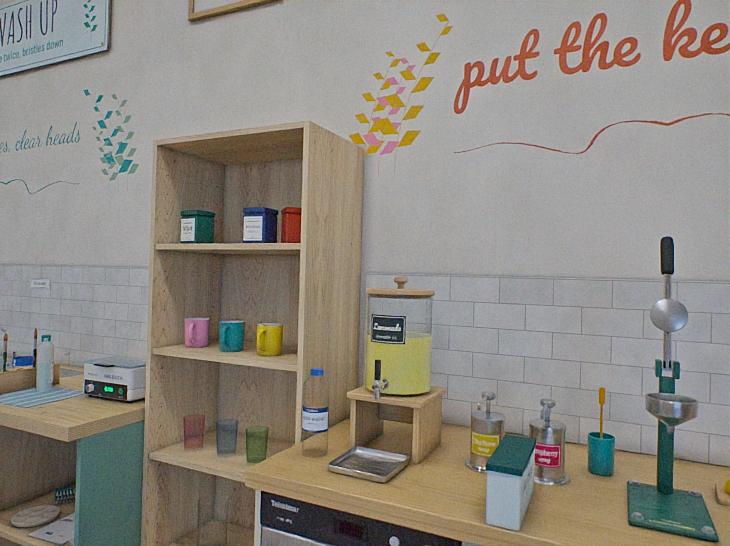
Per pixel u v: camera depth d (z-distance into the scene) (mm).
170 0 2136
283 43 1884
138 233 2190
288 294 1828
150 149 2169
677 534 918
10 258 2581
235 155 1799
